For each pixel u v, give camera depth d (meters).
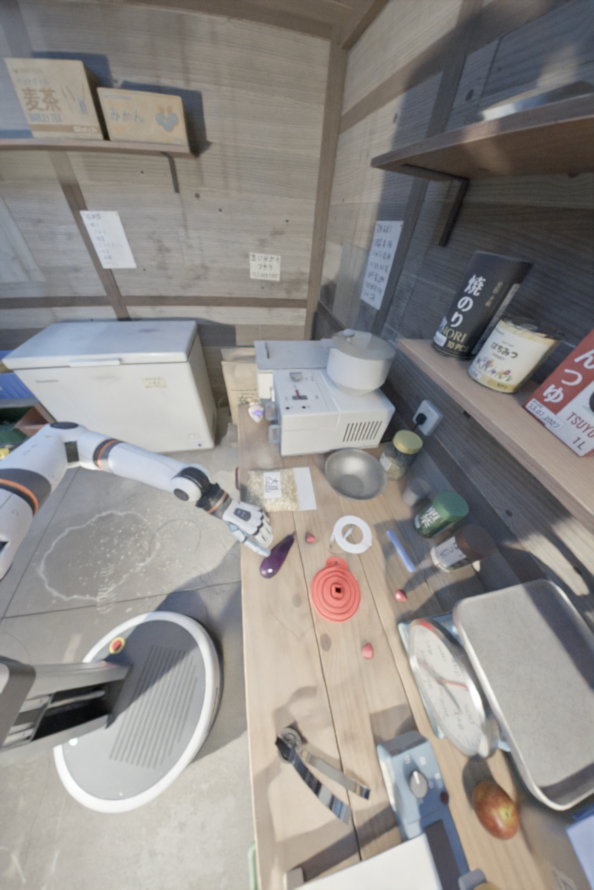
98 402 1.297
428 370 0.427
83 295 1.356
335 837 0.291
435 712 0.368
